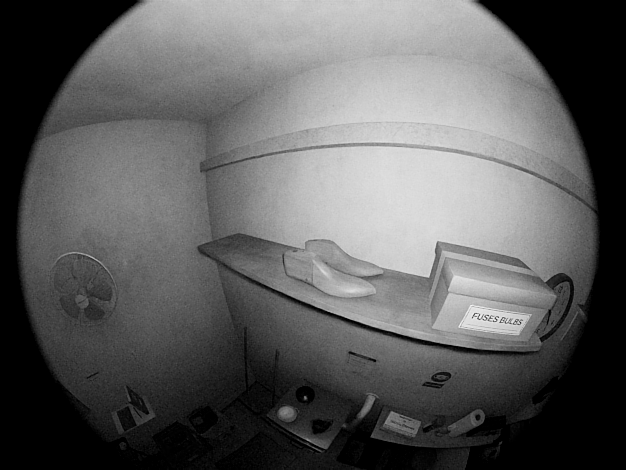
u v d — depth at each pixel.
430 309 0.291
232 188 0.788
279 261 0.535
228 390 1.256
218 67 0.327
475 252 0.283
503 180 0.230
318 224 0.578
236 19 0.141
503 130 0.181
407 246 0.436
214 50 0.237
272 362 1.141
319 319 0.700
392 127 0.333
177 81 0.320
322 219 0.564
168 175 0.709
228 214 0.862
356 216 0.499
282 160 0.585
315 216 0.576
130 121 0.407
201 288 1.017
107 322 0.418
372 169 0.434
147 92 0.291
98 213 0.394
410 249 0.433
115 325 0.462
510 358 0.226
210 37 0.178
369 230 0.488
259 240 0.730
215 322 1.137
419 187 0.378
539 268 0.177
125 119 0.372
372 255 0.502
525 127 0.122
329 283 0.368
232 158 0.669
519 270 0.171
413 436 0.348
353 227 0.513
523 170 0.170
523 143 0.148
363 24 0.171
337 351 0.701
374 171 0.432
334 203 0.526
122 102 0.249
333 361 0.739
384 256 0.482
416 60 0.241
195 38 0.159
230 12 0.111
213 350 1.118
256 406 1.287
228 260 0.528
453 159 0.304
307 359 0.855
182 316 0.887
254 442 0.676
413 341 0.482
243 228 0.815
